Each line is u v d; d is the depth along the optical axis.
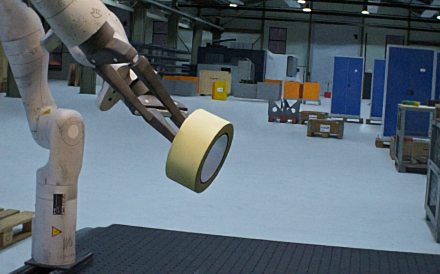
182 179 1.104
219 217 6.826
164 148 12.508
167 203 7.368
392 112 15.359
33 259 1.627
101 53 1.035
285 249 2.026
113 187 8.111
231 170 10.225
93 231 2.101
